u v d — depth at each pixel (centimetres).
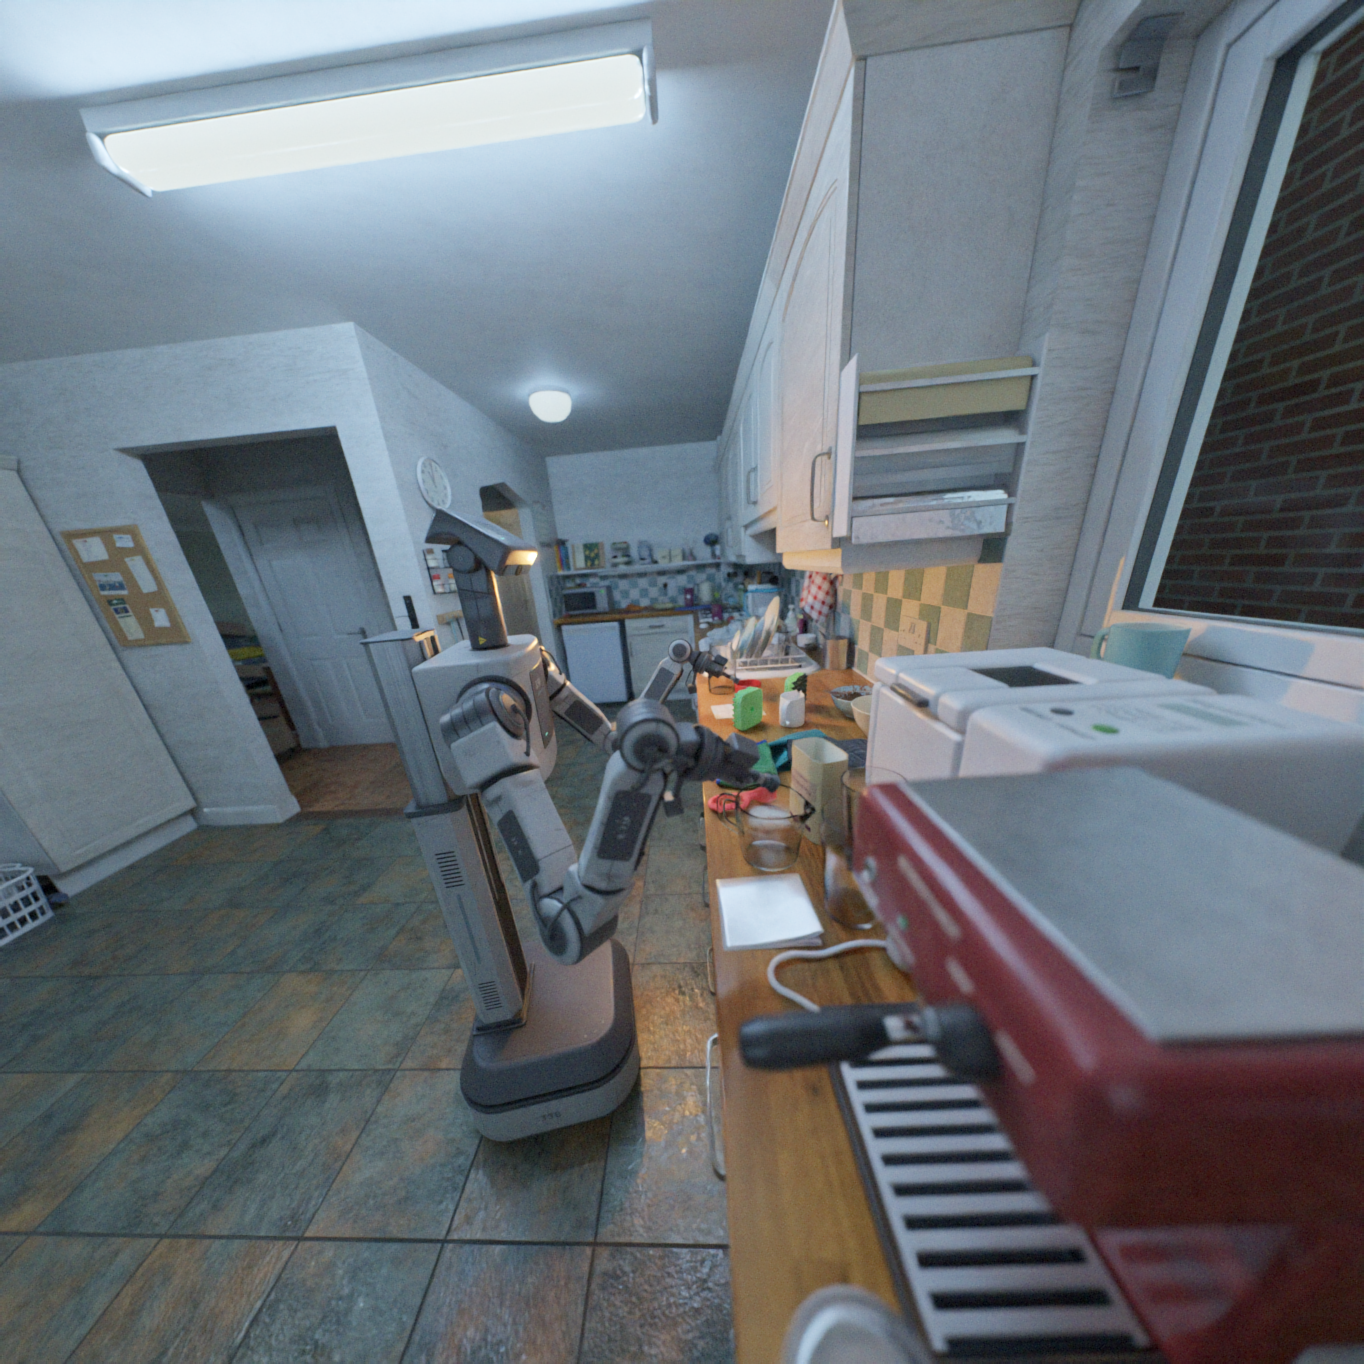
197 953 171.5
